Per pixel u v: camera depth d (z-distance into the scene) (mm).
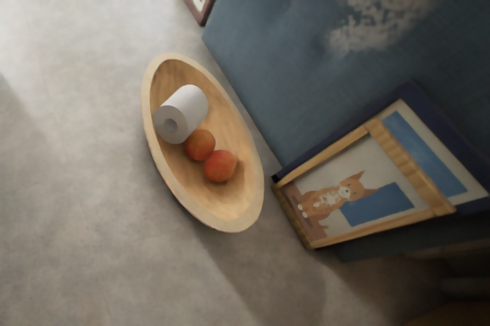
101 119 717
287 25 533
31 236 596
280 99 587
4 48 819
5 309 539
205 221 500
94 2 900
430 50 353
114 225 605
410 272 563
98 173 655
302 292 549
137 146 684
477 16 311
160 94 673
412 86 367
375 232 443
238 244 587
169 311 536
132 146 684
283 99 580
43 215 614
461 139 335
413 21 362
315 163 514
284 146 606
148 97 606
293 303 541
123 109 729
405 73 382
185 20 865
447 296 544
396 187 405
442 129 349
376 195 433
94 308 539
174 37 835
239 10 635
